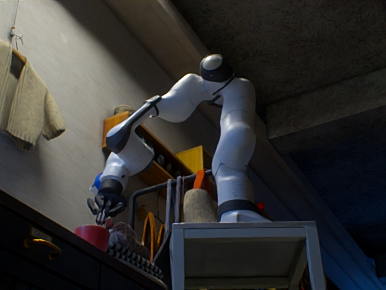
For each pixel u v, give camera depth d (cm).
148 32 395.5
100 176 206.0
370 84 473.5
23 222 146.5
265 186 559.8
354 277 762.6
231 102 202.4
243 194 182.8
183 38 393.4
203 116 468.4
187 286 189.9
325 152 576.7
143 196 349.4
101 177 204.1
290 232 161.0
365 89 473.5
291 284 189.4
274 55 461.4
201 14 424.7
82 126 312.4
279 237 160.5
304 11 424.2
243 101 202.0
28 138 256.3
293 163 547.6
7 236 140.4
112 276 173.6
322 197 651.3
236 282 190.4
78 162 300.2
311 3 418.1
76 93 315.9
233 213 178.5
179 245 159.0
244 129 186.6
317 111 485.2
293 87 494.0
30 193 261.7
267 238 161.0
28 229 147.4
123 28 386.0
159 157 348.3
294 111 496.0
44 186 271.5
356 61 468.9
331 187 633.3
